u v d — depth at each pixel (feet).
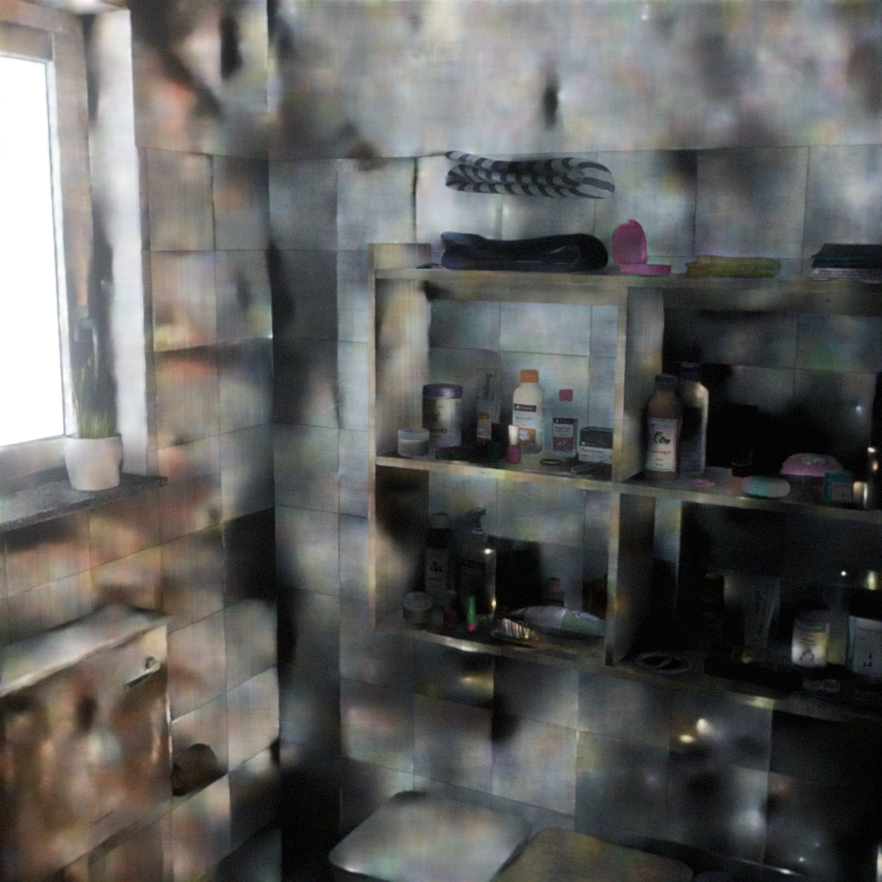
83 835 6.608
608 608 6.856
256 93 8.209
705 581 7.090
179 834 8.168
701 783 7.549
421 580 8.189
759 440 7.017
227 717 8.557
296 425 8.640
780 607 7.117
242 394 8.353
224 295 8.065
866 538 6.810
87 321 7.214
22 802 6.165
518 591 7.694
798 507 6.216
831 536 6.904
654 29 6.948
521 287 7.558
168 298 7.546
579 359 7.486
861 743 7.013
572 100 7.258
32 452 7.054
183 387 7.761
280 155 8.353
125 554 7.402
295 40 8.143
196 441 7.937
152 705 7.045
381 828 7.886
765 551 7.107
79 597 7.069
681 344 7.153
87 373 7.013
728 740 7.414
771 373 6.920
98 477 7.071
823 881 7.263
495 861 7.484
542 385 7.639
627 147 7.139
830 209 6.616
